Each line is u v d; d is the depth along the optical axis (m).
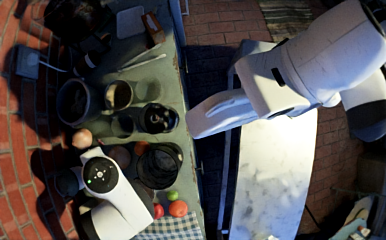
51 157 0.536
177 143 0.669
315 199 1.488
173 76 0.672
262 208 0.852
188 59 1.536
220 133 1.523
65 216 0.517
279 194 0.850
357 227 0.775
